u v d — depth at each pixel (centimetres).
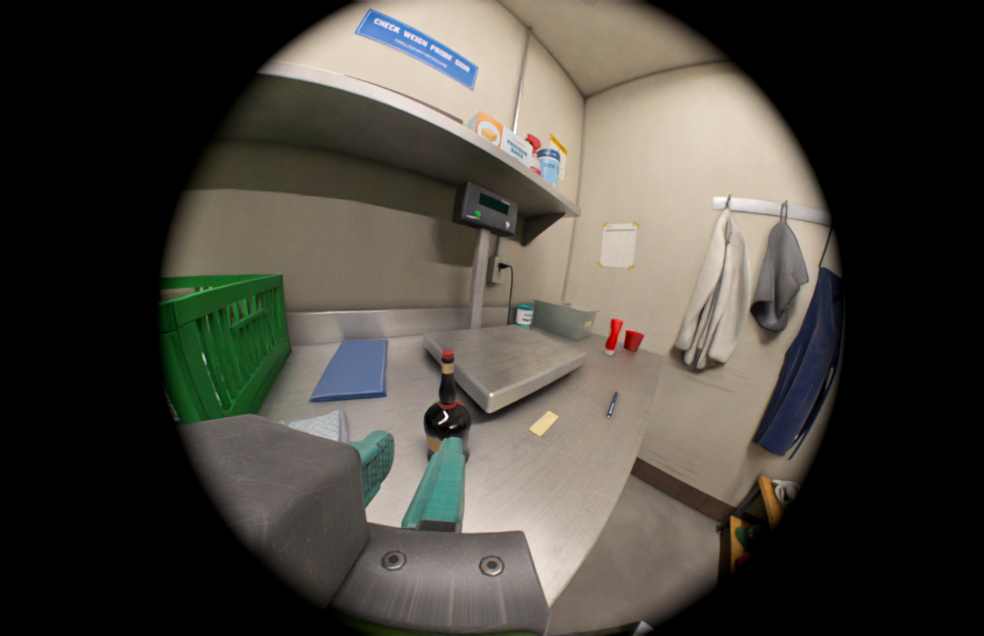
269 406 19.9
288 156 28.1
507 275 93.9
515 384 32.3
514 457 24.2
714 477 56.9
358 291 52.5
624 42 46.7
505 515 15.9
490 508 16.5
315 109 19.7
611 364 63.1
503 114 66.0
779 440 32.1
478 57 48.2
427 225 62.0
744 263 49.0
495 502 17.3
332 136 29.3
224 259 24.0
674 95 56.7
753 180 42.4
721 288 57.9
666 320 84.8
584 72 76.6
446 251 69.6
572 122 97.4
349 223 45.5
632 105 77.0
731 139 44.0
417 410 30.6
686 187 68.5
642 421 32.8
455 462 7.1
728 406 58.7
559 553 11.8
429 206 60.3
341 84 16.8
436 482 5.5
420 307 68.4
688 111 54.9
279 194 30.2
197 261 18.4
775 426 35.5
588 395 42.4
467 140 36.5
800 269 30.0
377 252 53.5
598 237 111.6
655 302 89.0
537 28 51.5
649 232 87.7
